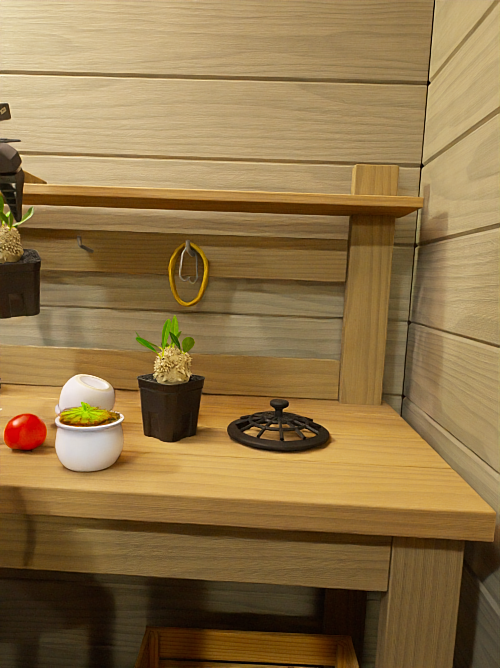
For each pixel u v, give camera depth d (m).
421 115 1.033
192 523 0.579
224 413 0.927
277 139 1.051
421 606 0.609
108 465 0.636
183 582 1.181
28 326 1.122
